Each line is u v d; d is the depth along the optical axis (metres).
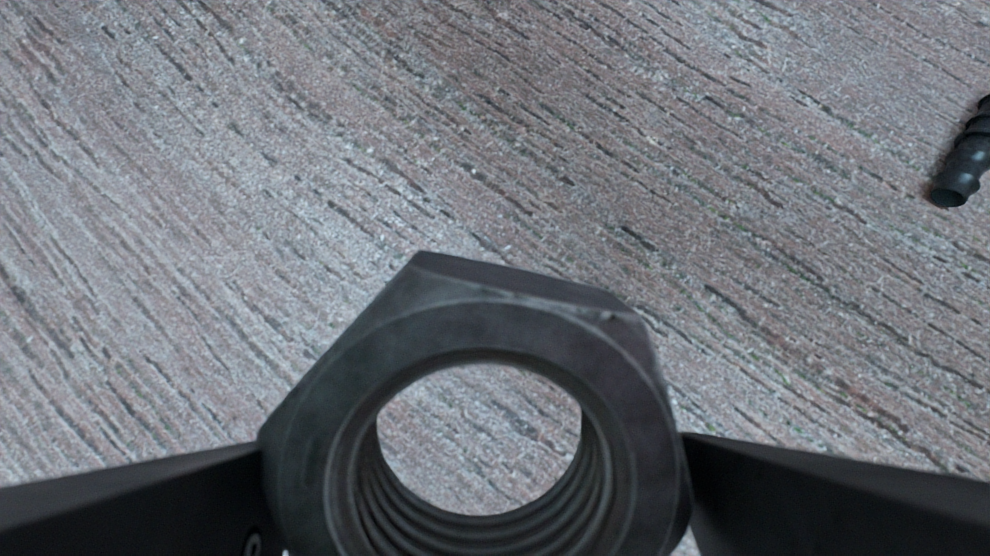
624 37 0.250
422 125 0.243
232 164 0.241
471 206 0.234
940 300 0.222
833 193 0.232
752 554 0.088
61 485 0.067
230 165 0.241
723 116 0.240
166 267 0.231
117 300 0.229
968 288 0.223
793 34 0.248
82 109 0.248
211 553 0.082
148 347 0.225
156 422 0.218
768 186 0.233
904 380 0.216
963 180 0.217
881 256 0.226
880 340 0.219
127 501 0.063
